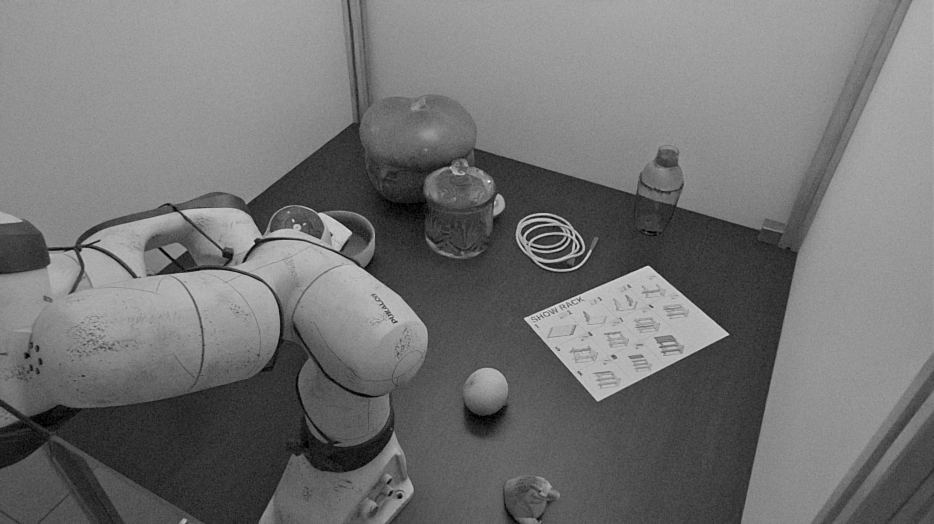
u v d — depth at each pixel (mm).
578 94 1438
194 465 980
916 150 671
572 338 1181
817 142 1264
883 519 337
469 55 1508
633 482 971
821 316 867
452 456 999
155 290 569
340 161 1599
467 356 1146
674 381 1113
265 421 1040
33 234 555
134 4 1066
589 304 1246
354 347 674
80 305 528
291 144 1538
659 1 1250
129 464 980
